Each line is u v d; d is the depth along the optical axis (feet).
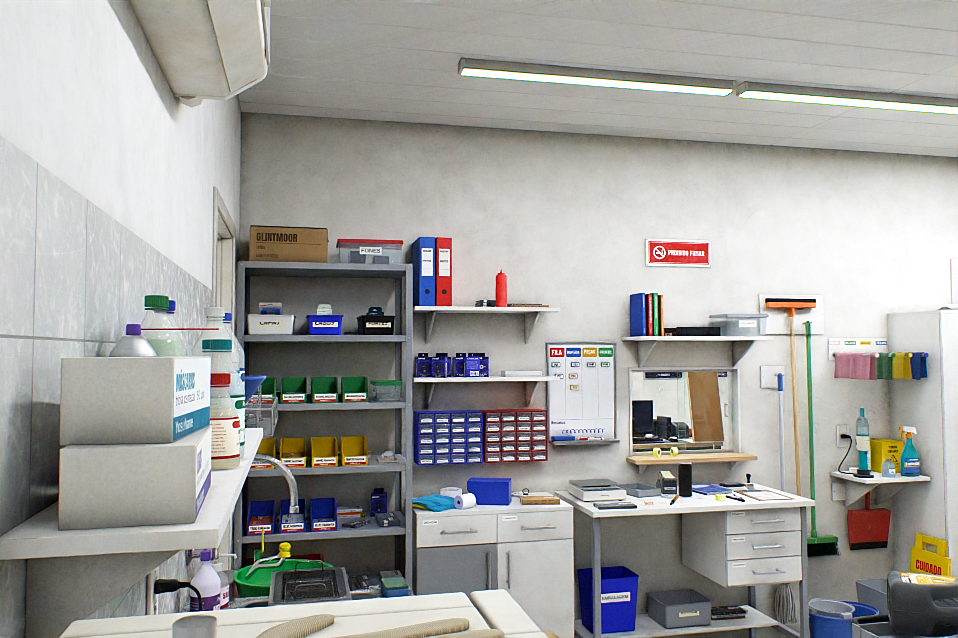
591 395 13.722
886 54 10.269
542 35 9.624
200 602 4.862
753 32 9.550
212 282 8.515
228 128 10.372
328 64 10.576
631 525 13.821
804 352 14.760
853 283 15.071
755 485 14.061
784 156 14.861
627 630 12.835
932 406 14.100
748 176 14.668
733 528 12.426
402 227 13.151
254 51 5.329
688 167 14.397
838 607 13.457
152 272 4.820
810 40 9.800
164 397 2.583
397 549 12.869
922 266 15.443
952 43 9.907
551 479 13.530
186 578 6.450
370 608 2.288
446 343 13.227
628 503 12.207
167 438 2.578
